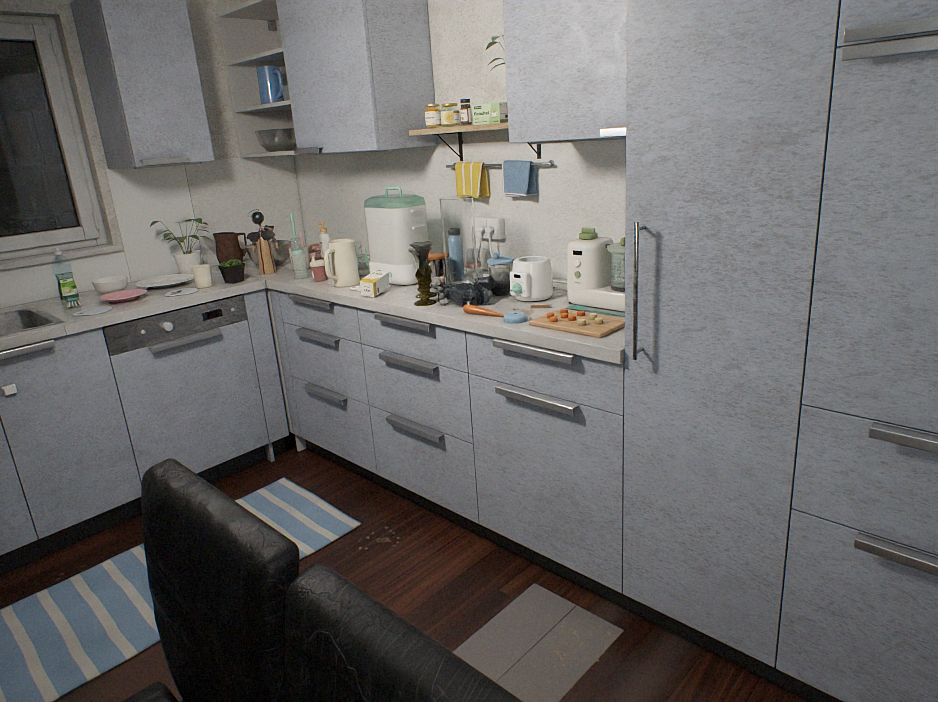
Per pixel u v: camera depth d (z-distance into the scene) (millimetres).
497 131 2625
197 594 1062
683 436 1686
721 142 1421
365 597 829
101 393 2570
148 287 2980
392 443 2647
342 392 2813
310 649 828
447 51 2696
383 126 2639
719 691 1755
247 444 3079
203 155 2972
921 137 1174
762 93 1338
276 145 3364
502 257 2524
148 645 2054
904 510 1361
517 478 2175
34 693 1900
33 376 2391
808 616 1576
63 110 2883
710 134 1433
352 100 2660
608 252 2143
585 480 1965
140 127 2761
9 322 2702
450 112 2597
